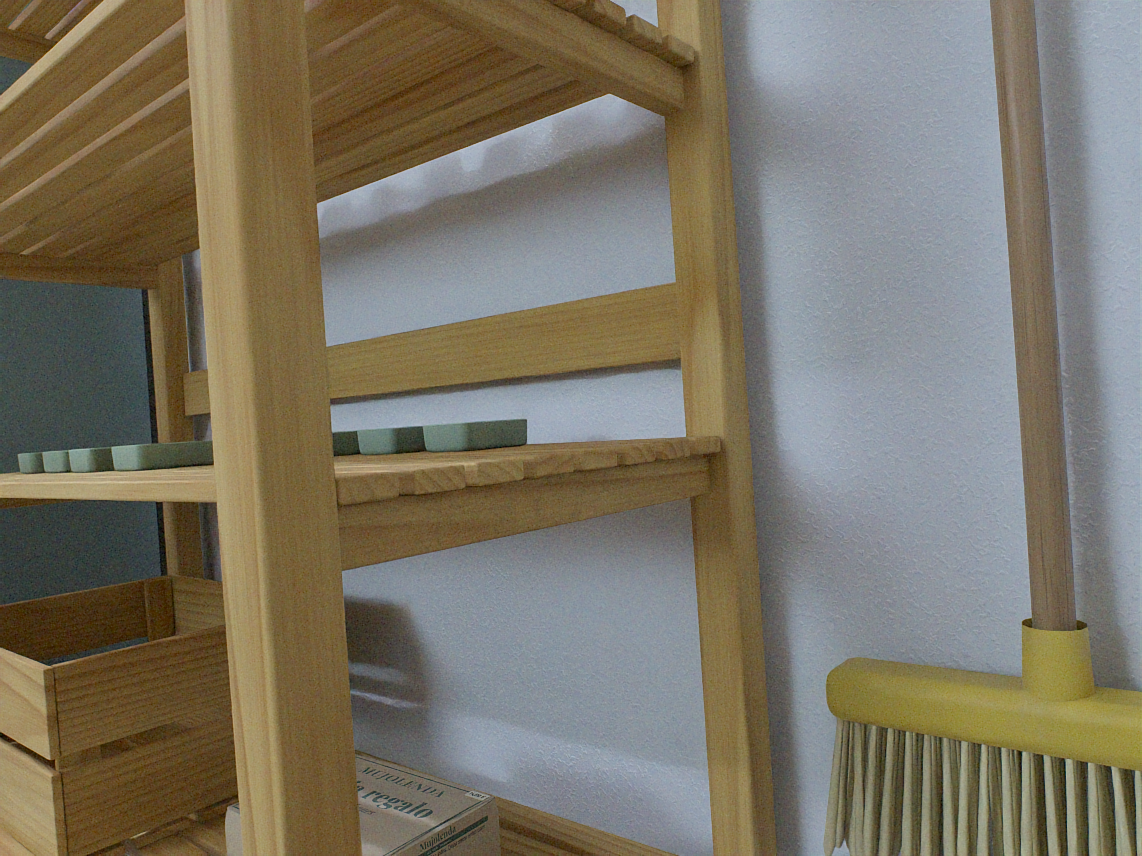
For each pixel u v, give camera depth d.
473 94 0.643
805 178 0.612
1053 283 0.473
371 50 0.550
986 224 0.536
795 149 0.616
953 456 0.556
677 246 0.624
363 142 0.732
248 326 0.325
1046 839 0.509
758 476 0.647
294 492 0.336
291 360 0.338
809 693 0.629
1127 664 0.498
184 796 0.739
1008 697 0.481
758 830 0.612
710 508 0.616
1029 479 0.478
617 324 0.691
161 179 0.798
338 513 0.370
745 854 0.610
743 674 0.606
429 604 0.901
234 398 0.333
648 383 0.708
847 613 0.607
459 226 0.845
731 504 0.606
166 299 1.163
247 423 0.328
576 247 0.751
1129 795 0.466
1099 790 0.464
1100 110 0.494
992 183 0.533
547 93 0.650
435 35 0.547
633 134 0.706
